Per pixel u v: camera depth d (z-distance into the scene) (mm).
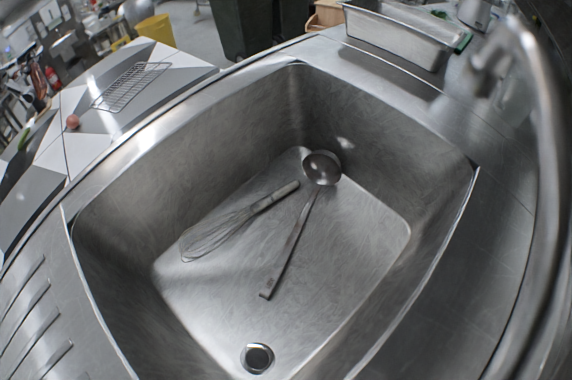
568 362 59
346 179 646
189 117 394
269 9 1742
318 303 487
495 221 271
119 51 1041
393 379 187
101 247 358
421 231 476
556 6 88
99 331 212
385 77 446
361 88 422
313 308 482
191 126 399
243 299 496
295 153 697
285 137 655
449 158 367
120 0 2074
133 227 426
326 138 608
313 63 472
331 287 504
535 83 54
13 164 632
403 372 190
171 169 423
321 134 612
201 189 527
